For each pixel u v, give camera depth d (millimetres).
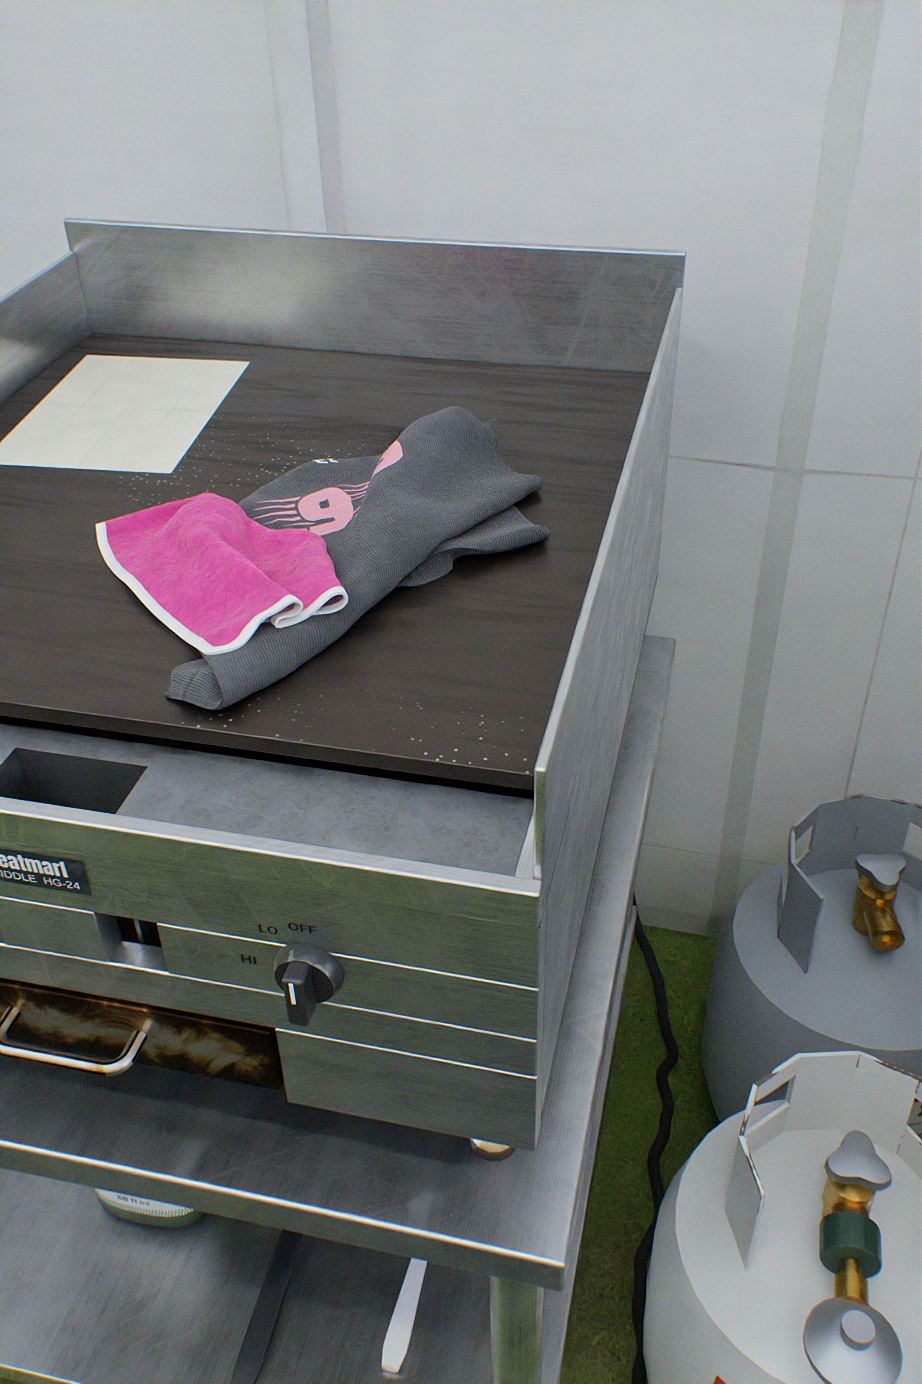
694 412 1329
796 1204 1093
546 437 1076
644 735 1249
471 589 884
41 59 1271
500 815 723
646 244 1236
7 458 1067
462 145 1223
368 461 1026
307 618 821
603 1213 1482
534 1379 982
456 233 1274
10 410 1146
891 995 1278
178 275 1237
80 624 860
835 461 1320
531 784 727
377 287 1195
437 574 897
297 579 844
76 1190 1328
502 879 646
